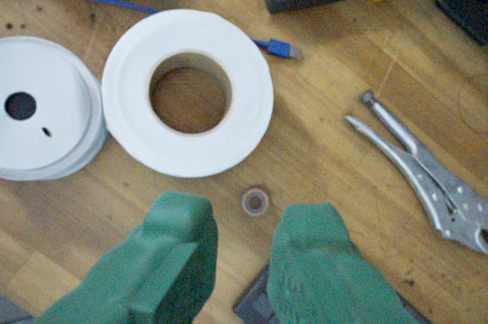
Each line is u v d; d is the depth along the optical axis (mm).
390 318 80
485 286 473
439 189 464
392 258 453
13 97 342
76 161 352
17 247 382
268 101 379
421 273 459
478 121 483
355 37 458
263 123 377
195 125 419
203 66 406
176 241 97
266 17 439
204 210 103
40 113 339
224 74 383
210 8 428
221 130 370
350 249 103
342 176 447
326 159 444
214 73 409
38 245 385
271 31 439
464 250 471
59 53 355
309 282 86
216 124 423
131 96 355
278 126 436
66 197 392
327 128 446
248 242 423
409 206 460
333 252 98
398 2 470
